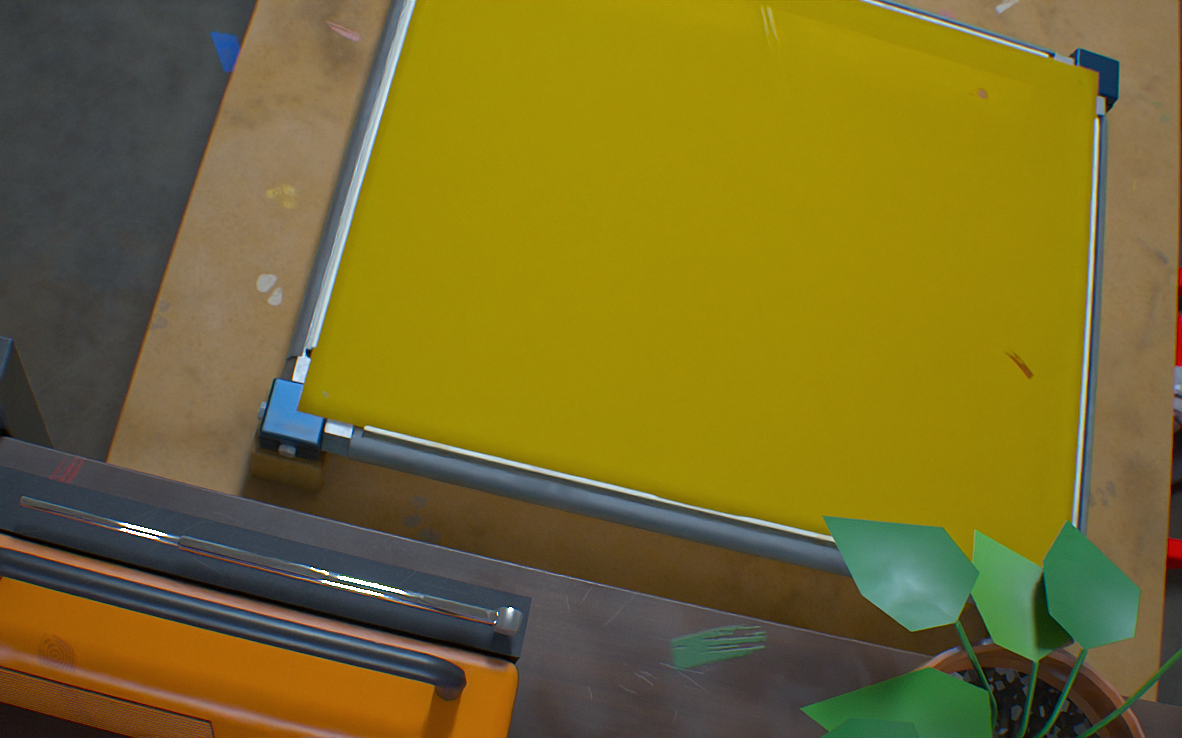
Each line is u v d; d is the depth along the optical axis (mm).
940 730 563
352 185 1326
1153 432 1509
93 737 652
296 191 1420
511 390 1286
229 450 1322
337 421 1248
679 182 1392
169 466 1306
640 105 1412
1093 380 1400
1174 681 2360
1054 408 1381
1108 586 606
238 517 701
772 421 1324
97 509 567
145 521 569
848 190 1424
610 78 1415
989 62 1503
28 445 692
